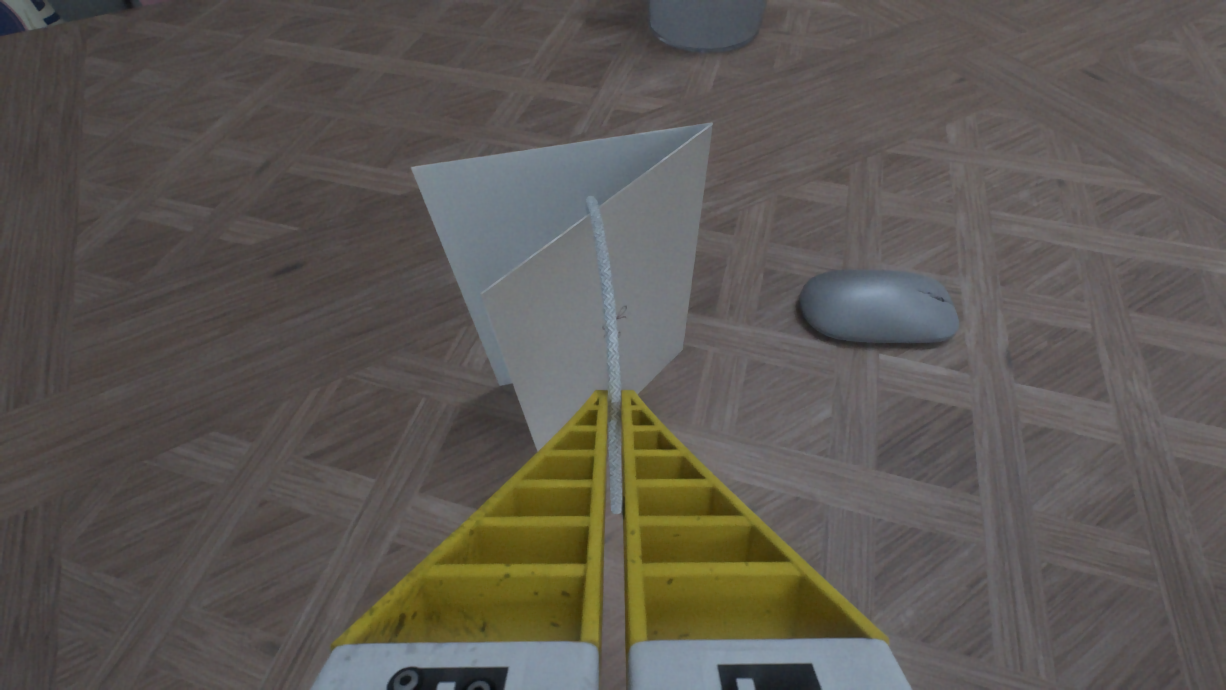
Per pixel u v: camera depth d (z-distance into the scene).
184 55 0.615
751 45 0.618
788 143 0.513
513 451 0.337
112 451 0.339
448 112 0.547
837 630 0.088
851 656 0.078
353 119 0.541
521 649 0.079
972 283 0.412
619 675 0.268
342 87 0.574
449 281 0.417
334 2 0.687
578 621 0.097
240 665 0.272
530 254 0.273
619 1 0.683
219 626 0.282
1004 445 0.337
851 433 0.342
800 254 0.431
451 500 0.319
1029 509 0.314
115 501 0.320
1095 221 0.450
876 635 0.082
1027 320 0.392
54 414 0.354
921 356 0.375
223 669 0.271
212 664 0.272
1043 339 0.382
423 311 0.401
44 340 0.388
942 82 0.571
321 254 0.435
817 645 0.080
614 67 0.593
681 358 0.375
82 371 0.373
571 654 0.078
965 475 0.326
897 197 0.469
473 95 0.564
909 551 0.301
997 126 0.526
